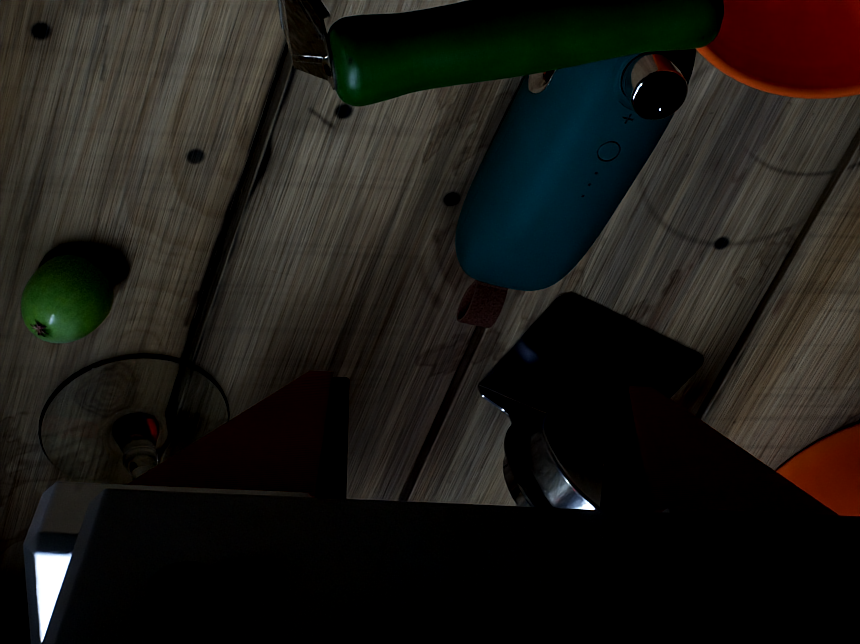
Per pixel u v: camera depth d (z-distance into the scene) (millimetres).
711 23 399
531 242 556
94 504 157
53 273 548
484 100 564
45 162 540
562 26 393
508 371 646
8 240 556
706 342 662
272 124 551
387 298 610
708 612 146
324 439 198
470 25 391
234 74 536
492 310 590
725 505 187
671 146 595
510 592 147
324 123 555
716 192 614
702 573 151
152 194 558
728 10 533
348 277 599
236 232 576
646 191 606
